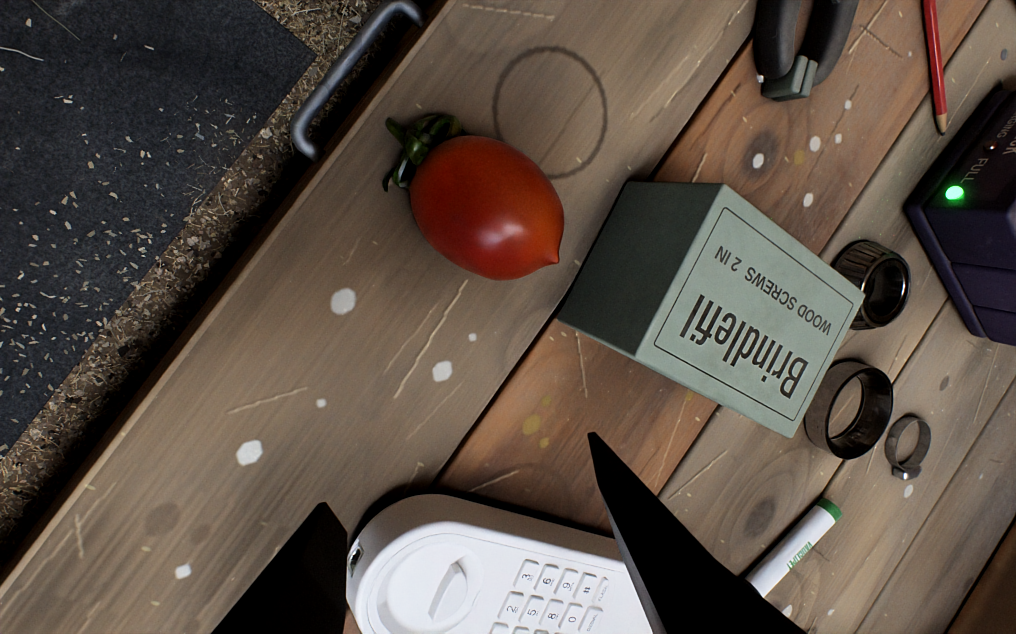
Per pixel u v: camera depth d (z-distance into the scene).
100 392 1.030
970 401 0.503
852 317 0.305
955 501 0.527
